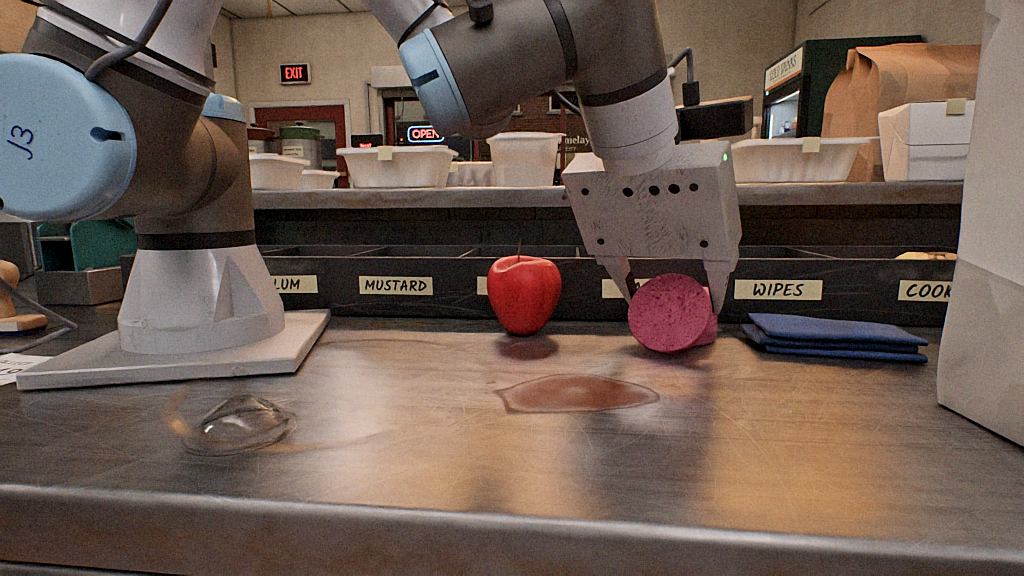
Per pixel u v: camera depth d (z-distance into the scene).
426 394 0.354
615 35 0.311
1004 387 0.283
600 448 0.274
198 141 0.371
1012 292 0.280
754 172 0.742
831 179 0.734
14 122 0.272
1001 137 0.287
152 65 0.294
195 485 0.243
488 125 0.379
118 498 0.238
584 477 0.246
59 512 0.241
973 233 0.303
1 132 0.272
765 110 3.774
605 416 0.315
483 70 0.301
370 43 5.300
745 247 0.679
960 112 0.703
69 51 0.277
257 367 0.390
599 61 0.322
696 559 0.207
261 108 5.543
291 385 0.374
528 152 0.767
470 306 0.575
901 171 0.753
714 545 0.205
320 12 5.276
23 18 0.728
